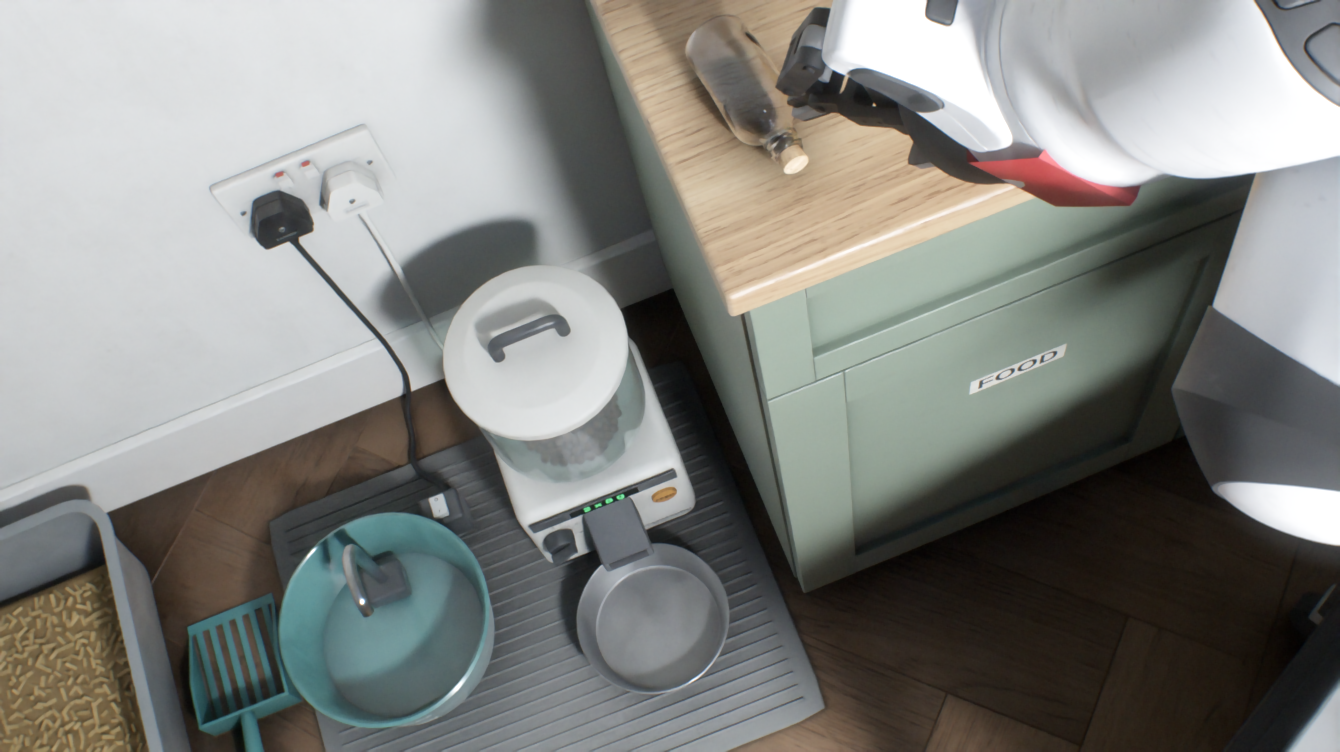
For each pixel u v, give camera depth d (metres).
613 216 1.486
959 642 1.421
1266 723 1.150
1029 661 1.403
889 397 1.043
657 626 1.462
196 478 1.619
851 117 0.604
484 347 1.241
